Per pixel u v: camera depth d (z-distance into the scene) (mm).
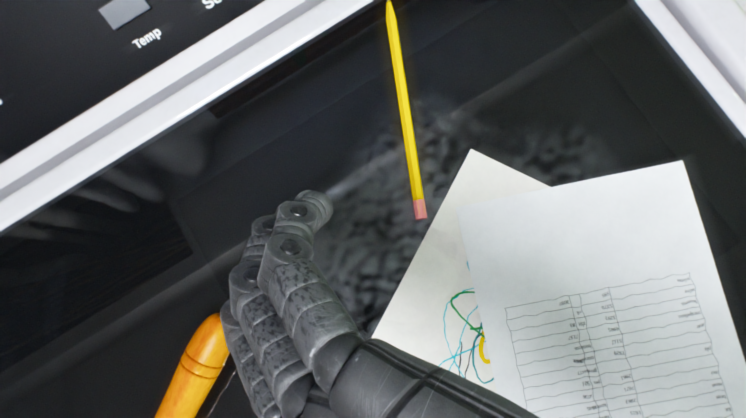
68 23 327
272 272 115
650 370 299
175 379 301
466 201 326
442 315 317
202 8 345
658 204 314
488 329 311
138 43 343
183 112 356
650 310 304
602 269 310
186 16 344
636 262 309
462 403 88
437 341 314
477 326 313
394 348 98
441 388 91
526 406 303
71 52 335
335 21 356
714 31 322
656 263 308
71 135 361
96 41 336
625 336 303
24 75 333
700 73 324
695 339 300
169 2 338
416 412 88
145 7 332
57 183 356
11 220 356
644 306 305
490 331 310
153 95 364
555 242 315
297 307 105
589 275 311
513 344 308
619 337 304
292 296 107
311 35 356
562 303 309
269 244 117
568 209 318
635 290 306
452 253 322
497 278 316
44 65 334
